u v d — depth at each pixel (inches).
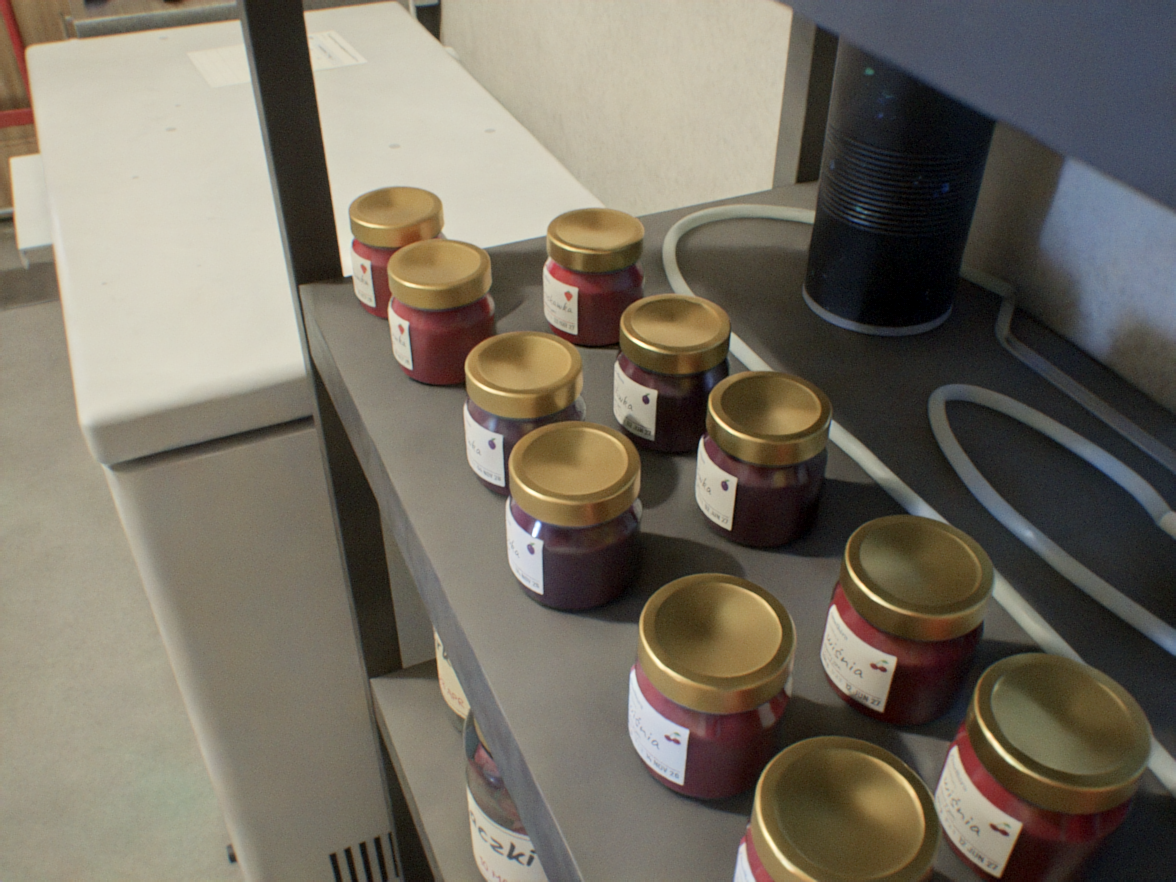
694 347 23.10
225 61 58.87
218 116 53.02
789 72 34.37
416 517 22.99
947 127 25.07
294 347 37.31
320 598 42.56
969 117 25.07
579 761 18.29
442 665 37.06
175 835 60.27
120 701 67.39
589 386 26.70
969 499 23.48
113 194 46.39
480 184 47.25
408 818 46.65
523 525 20.22
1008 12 4.77
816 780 14.88
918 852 14.01
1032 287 29.40
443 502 23.37
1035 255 29.01
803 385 22.03
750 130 40.37
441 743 38.48
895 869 13.83
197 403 35.59
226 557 39.58
